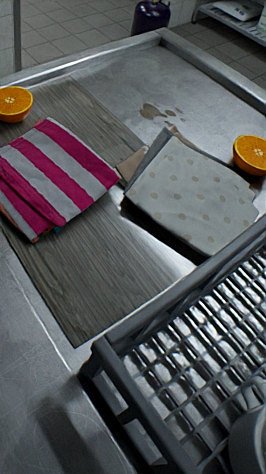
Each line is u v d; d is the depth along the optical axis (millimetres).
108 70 711
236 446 249
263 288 372
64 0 3042
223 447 261
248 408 275
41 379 308
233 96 649
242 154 497
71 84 673
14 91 605
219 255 313
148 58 744
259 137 523
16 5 1931
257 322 352
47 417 283
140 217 460
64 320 366
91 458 257
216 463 260
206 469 257
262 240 401
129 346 326
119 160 533
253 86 640
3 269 392
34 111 617
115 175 474
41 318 370
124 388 237
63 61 698
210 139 566
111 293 387
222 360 327
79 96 646
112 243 433
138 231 445
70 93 653
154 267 408
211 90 663
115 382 248
